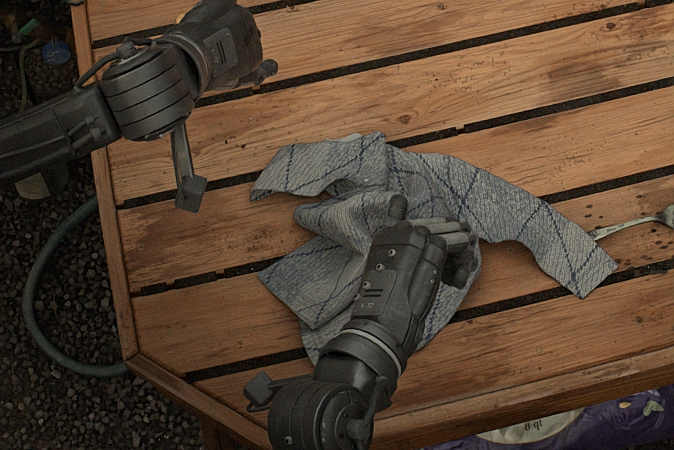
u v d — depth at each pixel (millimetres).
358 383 1233
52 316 2364
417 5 1696
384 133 1610
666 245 1540
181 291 1511
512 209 1555
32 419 2265
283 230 1549
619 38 1674
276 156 1583
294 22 1684
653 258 1532
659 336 1487
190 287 1513
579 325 1494
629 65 1655
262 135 1608
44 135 1350
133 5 1696
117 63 1334
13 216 2459
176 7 1695
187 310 1500
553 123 1617
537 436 2159
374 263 1318
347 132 1611
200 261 1529
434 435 1511
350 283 1479
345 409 1206
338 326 1468
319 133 1610
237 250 1536
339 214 1494
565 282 1515
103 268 2408
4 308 2368
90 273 2399
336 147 1591
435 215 1493
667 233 1547
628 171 1586
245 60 1489
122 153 1595
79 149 1347
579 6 1696
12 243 2431
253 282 1517
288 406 1216
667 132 1611
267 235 1545
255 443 1428
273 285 1510
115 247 1536
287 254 1535
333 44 1669
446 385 1460
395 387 1261
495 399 1452
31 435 2255
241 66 1485
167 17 1688
